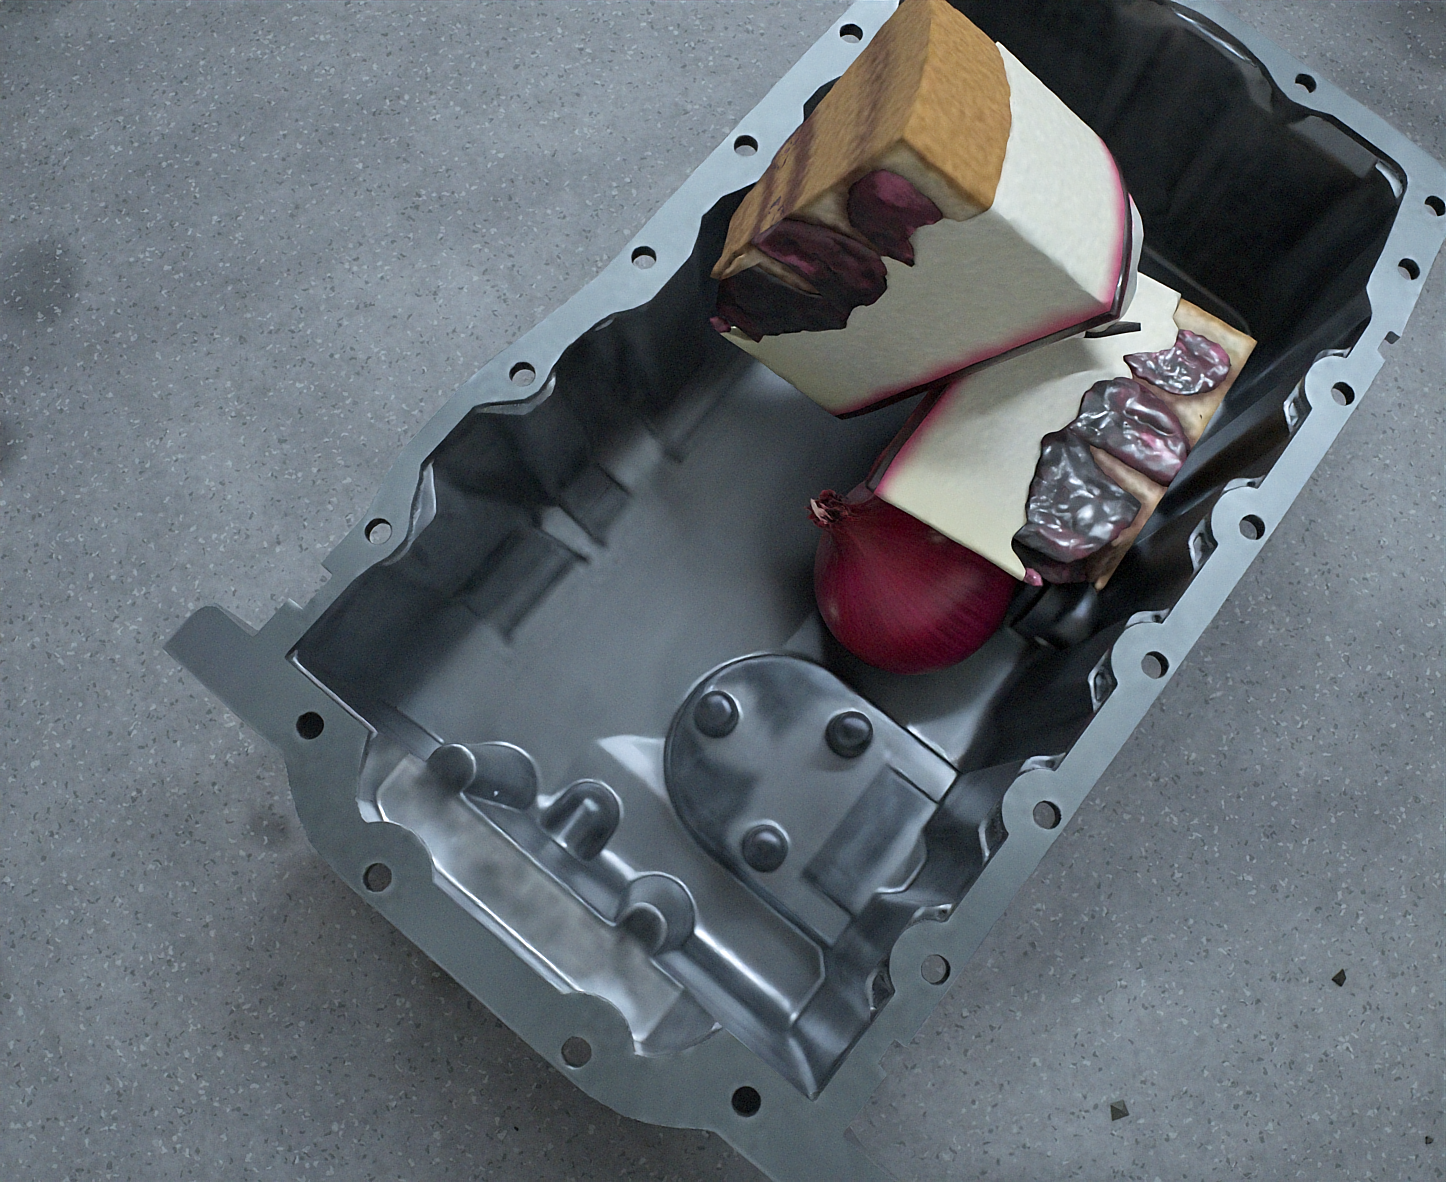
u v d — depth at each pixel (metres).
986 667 0.466
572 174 0.518
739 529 0.465
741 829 0.423
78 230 0.507
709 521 0.463
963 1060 0.435
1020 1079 0.434
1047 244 0.314
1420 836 0.458
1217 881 0.453
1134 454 0.383
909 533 0.402
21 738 0.455
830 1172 0.318
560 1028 0.325
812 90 0.397
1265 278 0.478
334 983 0.437
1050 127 0.332
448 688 0.435
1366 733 0.467
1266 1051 0.438
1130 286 0.366
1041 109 0.334
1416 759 0.465
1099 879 0.452
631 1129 0.427
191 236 0.507
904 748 0.431
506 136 0.522
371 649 0.394
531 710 0.442
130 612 0.468
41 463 0.482
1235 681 0.471
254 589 0.471
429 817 0.357
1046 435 0.387
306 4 0.537
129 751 0.455
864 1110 0.431
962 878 0.352
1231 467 0.417
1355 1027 0.440
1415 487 0.493
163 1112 0.424
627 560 0.454
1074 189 0.327
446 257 0.507
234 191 0.513
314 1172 0.421
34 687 0.460
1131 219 0.343
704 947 0.428
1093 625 0.441
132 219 0.509
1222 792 0.461
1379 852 0.456
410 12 0.537
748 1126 0.320
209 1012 0.433
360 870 0.334
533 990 0.327
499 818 0.372
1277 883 0.453
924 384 0.394
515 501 0.423
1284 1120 0.432
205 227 0.509
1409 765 0.465
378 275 0.505
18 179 0.513
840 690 0.436
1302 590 0.481
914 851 0.416
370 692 0.413
